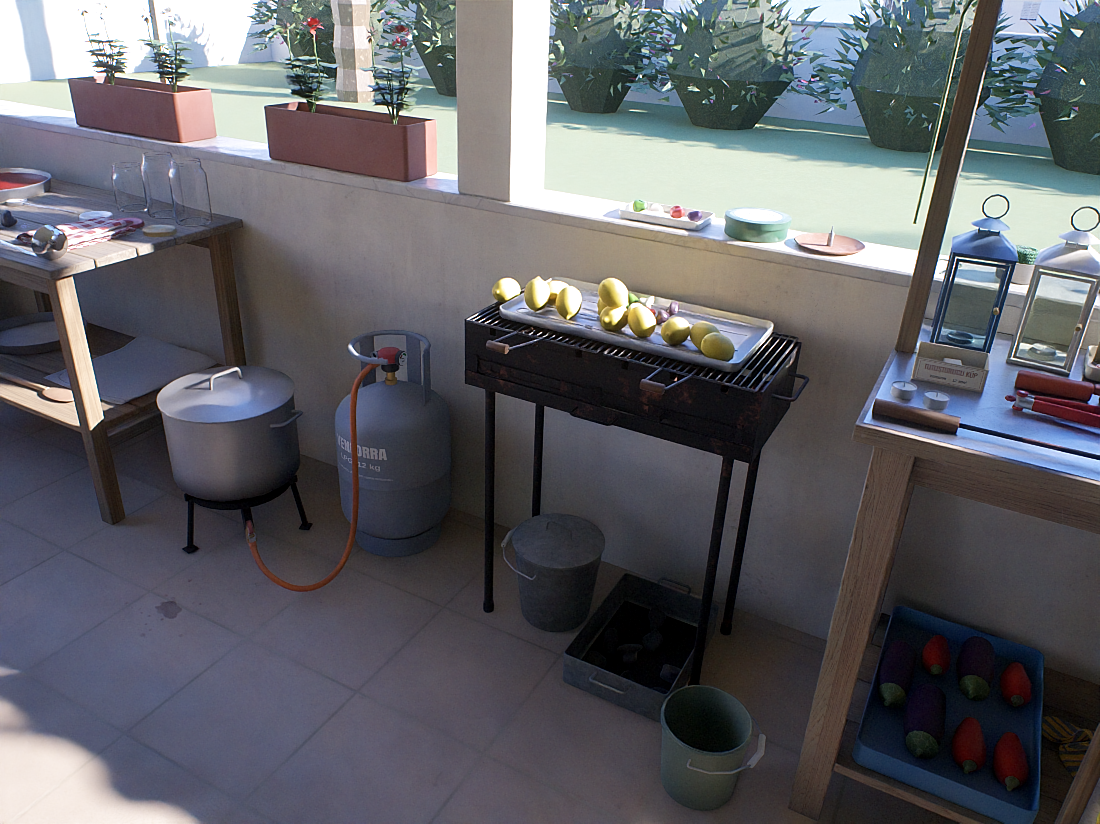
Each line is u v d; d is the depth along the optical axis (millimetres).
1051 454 1212
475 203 2100
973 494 1279
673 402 1640
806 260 1769
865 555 1382
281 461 2271
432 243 2214
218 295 2567
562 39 9710
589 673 1888
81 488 2561
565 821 1624
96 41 2676
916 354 1454
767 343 1738
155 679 1899
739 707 1685
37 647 1971
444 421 2228
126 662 1941
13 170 2803
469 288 2212
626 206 2001
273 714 1825
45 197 2622
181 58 2568
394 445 2139
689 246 1878
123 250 2189
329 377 2590
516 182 2049
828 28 9772
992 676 1723
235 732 1779
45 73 10679
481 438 2390
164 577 2211
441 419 2217
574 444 2243
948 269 1487
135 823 1583
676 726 1741
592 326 1750
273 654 1983
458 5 1926
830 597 2051
